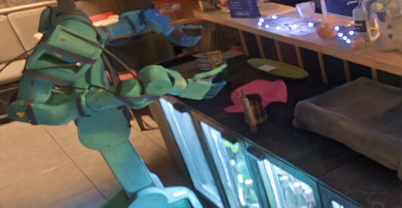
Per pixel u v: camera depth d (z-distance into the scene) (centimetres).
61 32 136.1
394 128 150.0
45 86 141.3
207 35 265.0
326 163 150.3
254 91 209.9
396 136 144.8
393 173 142.4
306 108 166.2
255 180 182.7
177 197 216.4
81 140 162.6
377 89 179.0
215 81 225.3
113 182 292.2
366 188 136.3
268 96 199.0
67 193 284.6
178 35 226.7
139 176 184.3
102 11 441.4
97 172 304.5
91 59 141.0
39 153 333.7
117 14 451.1
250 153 166.5
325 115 159.4
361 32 187.4
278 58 242.8
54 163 319.2
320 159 152.8
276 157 158.7
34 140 353.1
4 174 310.3
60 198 280.2
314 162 151.3
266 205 186.1
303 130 172.3
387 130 148.6
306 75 218.4
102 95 146.7
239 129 176.7
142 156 319.5
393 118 158.2
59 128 369.4
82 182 294.8
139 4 462.3
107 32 205.3
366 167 146.5
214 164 213.3
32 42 410.2
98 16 435.4
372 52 176.7
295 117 171.1
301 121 171.1
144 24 215.9
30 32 407.2
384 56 171.5
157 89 150.8
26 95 140.6
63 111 144.7
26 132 366.8
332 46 186.9
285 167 155.7
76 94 147.7
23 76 139.0
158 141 337.9
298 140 165.6
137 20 213.7
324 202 146.0
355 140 147.2
